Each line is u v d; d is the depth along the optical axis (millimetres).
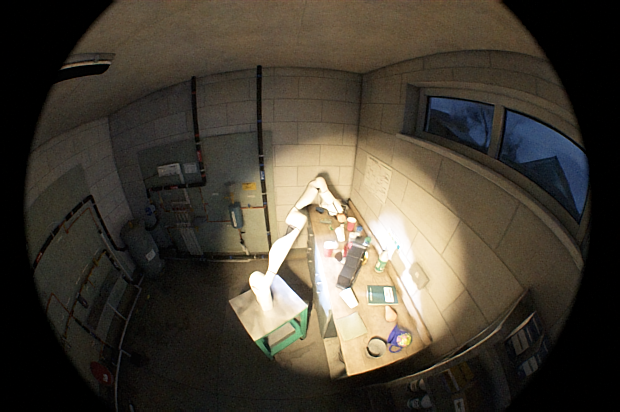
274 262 915
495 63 200
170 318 1387
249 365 1155
